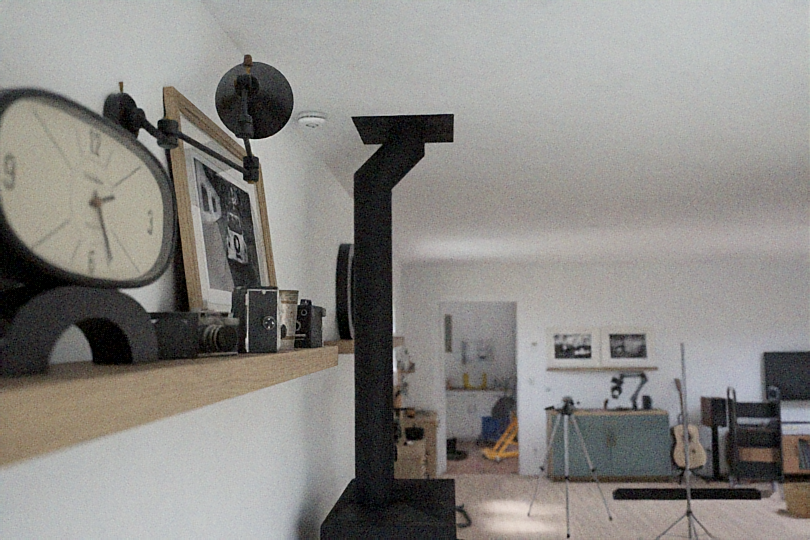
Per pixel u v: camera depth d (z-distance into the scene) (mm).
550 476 8009
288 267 2555
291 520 2537
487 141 2971
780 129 2827
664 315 8316
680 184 3899
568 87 2315
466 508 6765
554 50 2006
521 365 8358
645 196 4245
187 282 1405
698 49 2006
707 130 2834
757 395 8176
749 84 2299
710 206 4617
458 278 8501
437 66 2120
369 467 2615
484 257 7732
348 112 2557
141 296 1333
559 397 8312
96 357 985
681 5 1730
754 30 1879
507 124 2727
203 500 1646
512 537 5800
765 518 6266
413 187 3911
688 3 1719
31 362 744
